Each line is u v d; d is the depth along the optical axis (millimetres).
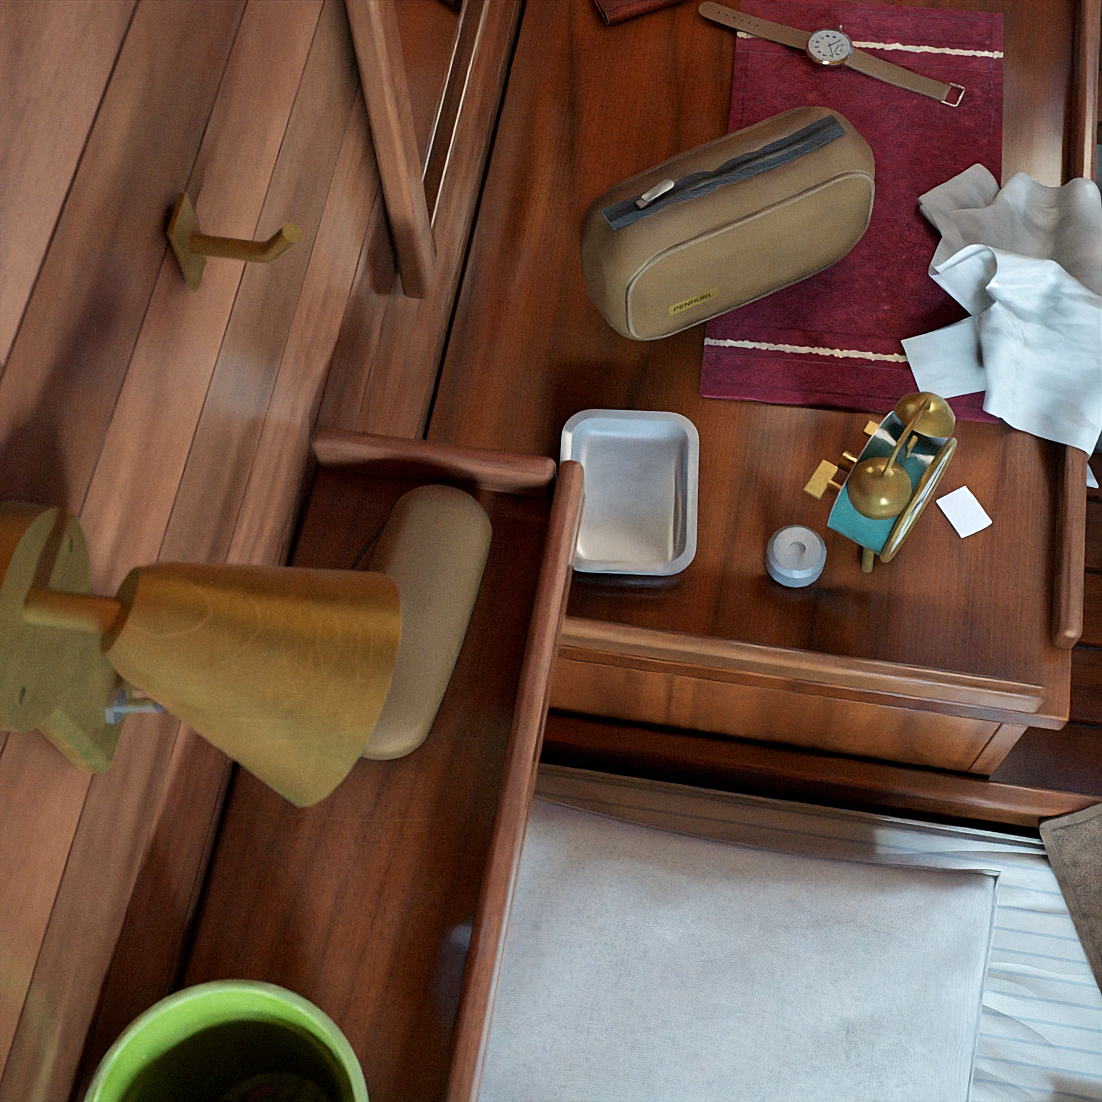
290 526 875
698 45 1381
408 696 800
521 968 1099
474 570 836
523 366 1247
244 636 488
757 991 1076
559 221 1305
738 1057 1053
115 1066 658
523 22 1397
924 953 1111
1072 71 1359
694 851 1154
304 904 794
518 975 1097
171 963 770
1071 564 1131
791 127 1185
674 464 1203
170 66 608
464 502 848
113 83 557
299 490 883
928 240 1284
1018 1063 1177
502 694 838
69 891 623
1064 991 1200
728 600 1158
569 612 1157
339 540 879
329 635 495
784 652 1107
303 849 806
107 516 608
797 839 1253
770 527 1183
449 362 1250
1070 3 1392
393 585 520
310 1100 749
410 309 1114
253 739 496
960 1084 1084
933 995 1098
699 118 1347
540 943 1106
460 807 813
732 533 1181
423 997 773
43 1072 622
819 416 1222
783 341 1246
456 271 1273
